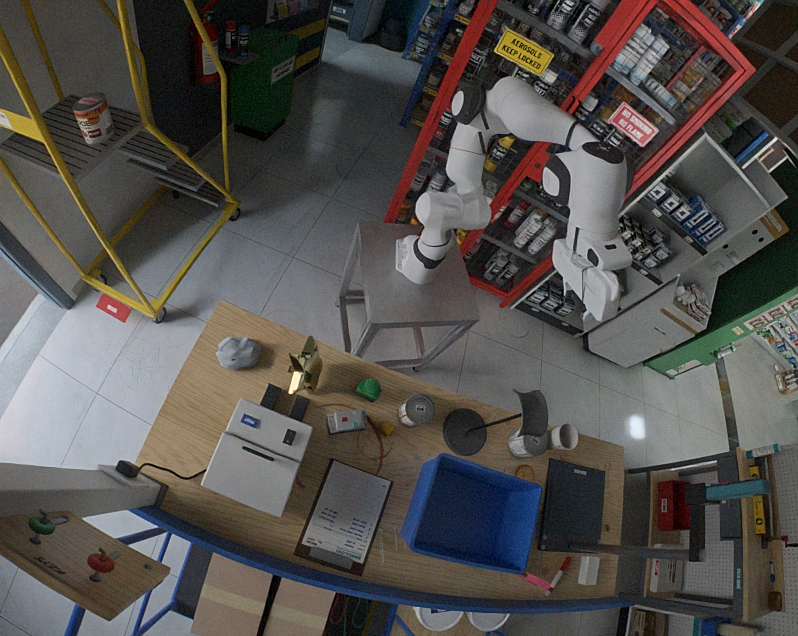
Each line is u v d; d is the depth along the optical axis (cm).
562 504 82.4
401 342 189.6
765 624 81.2
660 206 133.9
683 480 181.7
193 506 56.0
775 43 171.6
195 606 83.8
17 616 56.8
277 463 57.5
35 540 16.0
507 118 64.4
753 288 168.1
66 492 25.3
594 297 52.0
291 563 56.5
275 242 192.7
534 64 99.8
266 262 184.4
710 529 143.2
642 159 135.0
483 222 100.7
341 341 177.7
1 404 92.5
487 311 222.1
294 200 213.0
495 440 87.5
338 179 236.0
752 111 196.9
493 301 228.3
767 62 177.3
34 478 22.1
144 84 112.0
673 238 169.2
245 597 78.7
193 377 69.1
